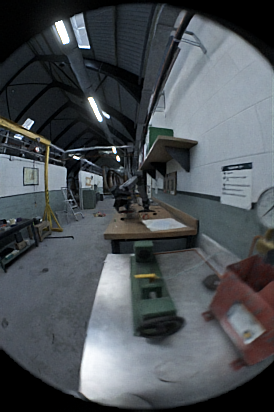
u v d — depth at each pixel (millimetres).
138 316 272
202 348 146
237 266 273
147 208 1381
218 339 159
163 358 136
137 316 272
